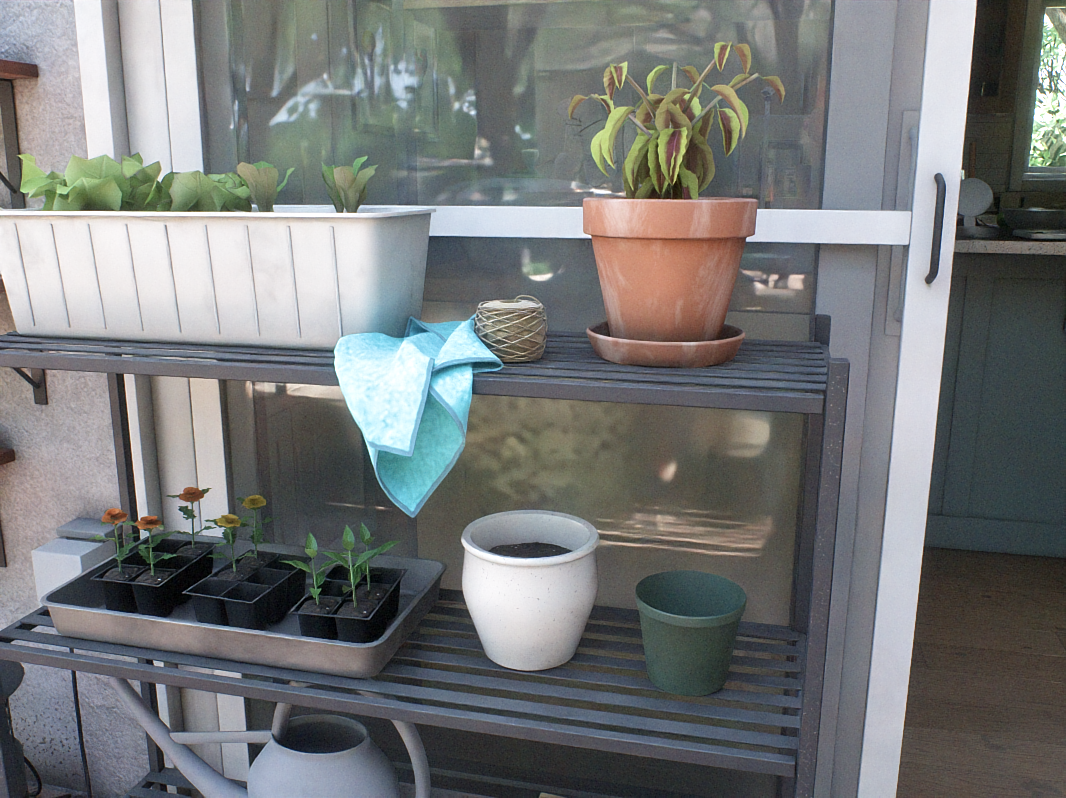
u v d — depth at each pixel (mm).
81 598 1214
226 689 1065
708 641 1003
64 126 1358
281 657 1078
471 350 925
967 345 2624
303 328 1022
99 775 1624
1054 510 2672
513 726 984
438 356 921
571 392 888
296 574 1228
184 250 1027
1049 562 2654
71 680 1591
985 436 2674
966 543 2741
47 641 1146
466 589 1082
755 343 1093
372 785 1215
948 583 2517
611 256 944
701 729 969
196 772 1283
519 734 984
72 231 1055
